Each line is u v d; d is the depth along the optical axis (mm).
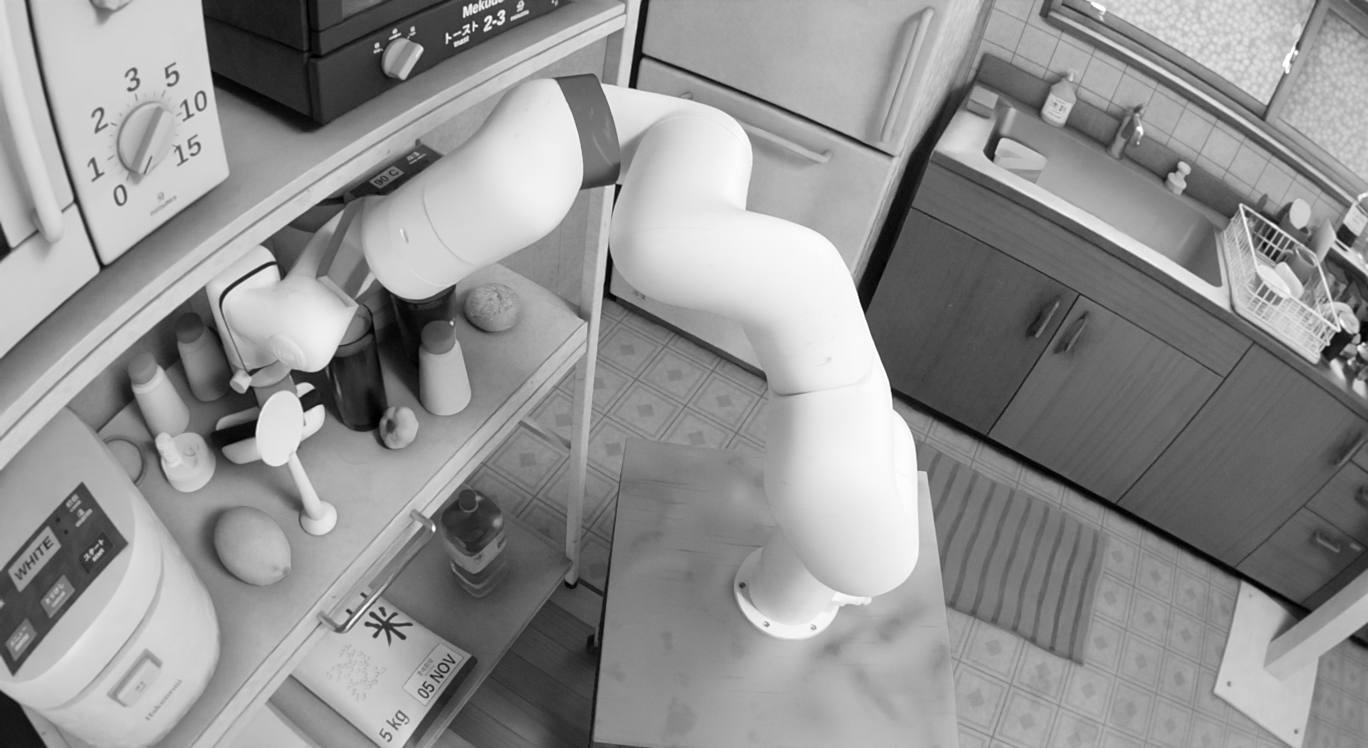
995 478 2014
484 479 1752
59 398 302
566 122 500
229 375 800
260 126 465
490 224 471
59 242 288
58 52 237
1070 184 1898
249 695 582
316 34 403
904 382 2036
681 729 724
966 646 1640
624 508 904
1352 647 1694
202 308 880
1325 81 1419
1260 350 1419
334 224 626
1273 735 1474
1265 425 1508
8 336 271
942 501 1925
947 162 1588
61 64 242
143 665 431
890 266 1840
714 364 2135
